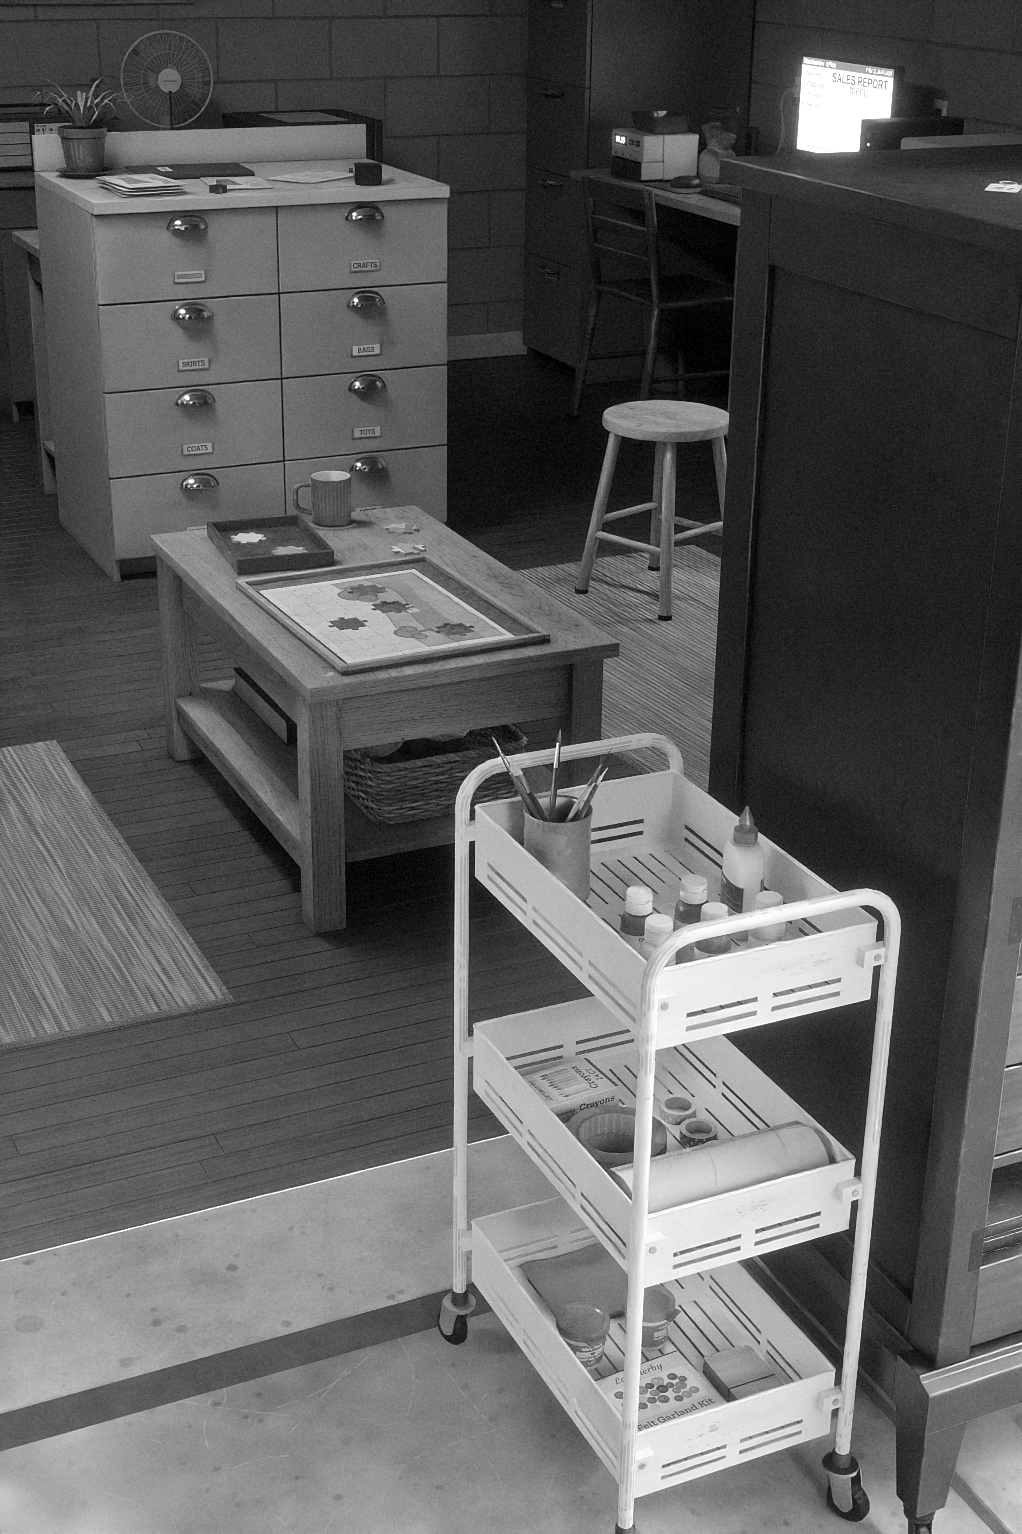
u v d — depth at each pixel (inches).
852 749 84.42
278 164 220.44
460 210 299.32
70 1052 125.70
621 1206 82.17
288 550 157.32
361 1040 127.51
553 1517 90.66
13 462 250.47
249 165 219.32
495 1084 92.49
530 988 133.81
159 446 204.97
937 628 77.84
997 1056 80.18
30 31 265.52
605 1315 93.25
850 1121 89.08
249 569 153.60
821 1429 89.52
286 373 207.87
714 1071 94.24
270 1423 95.89
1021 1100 82.40
